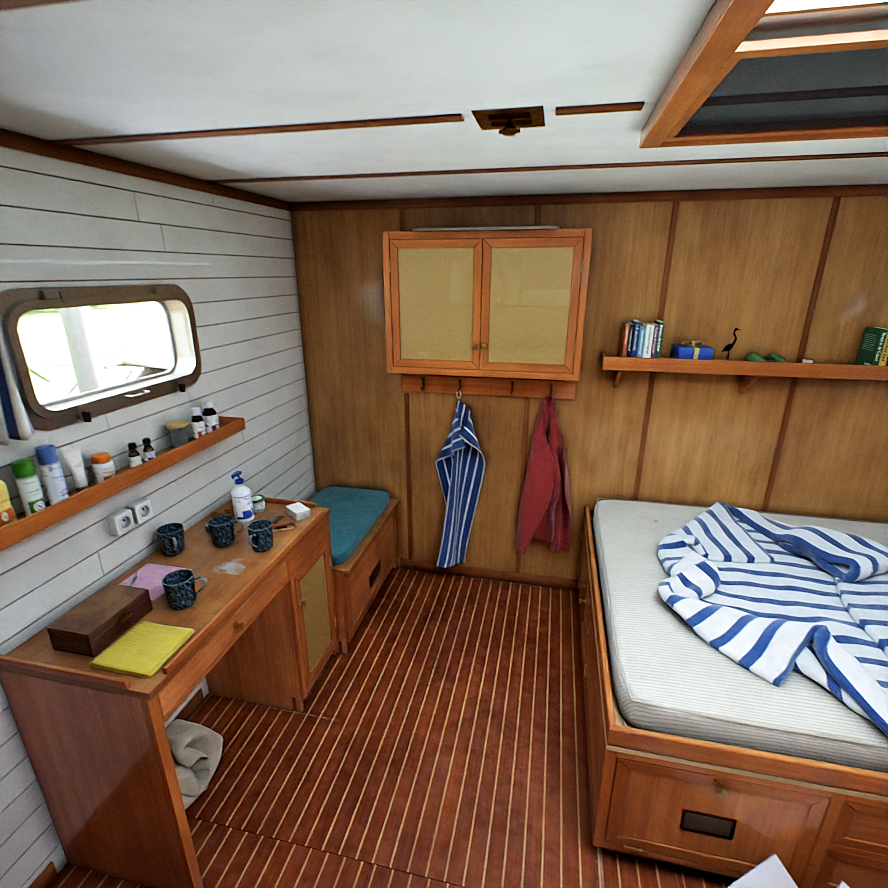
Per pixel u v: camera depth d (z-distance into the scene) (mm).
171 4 638
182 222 1783
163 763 1245
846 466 2299
